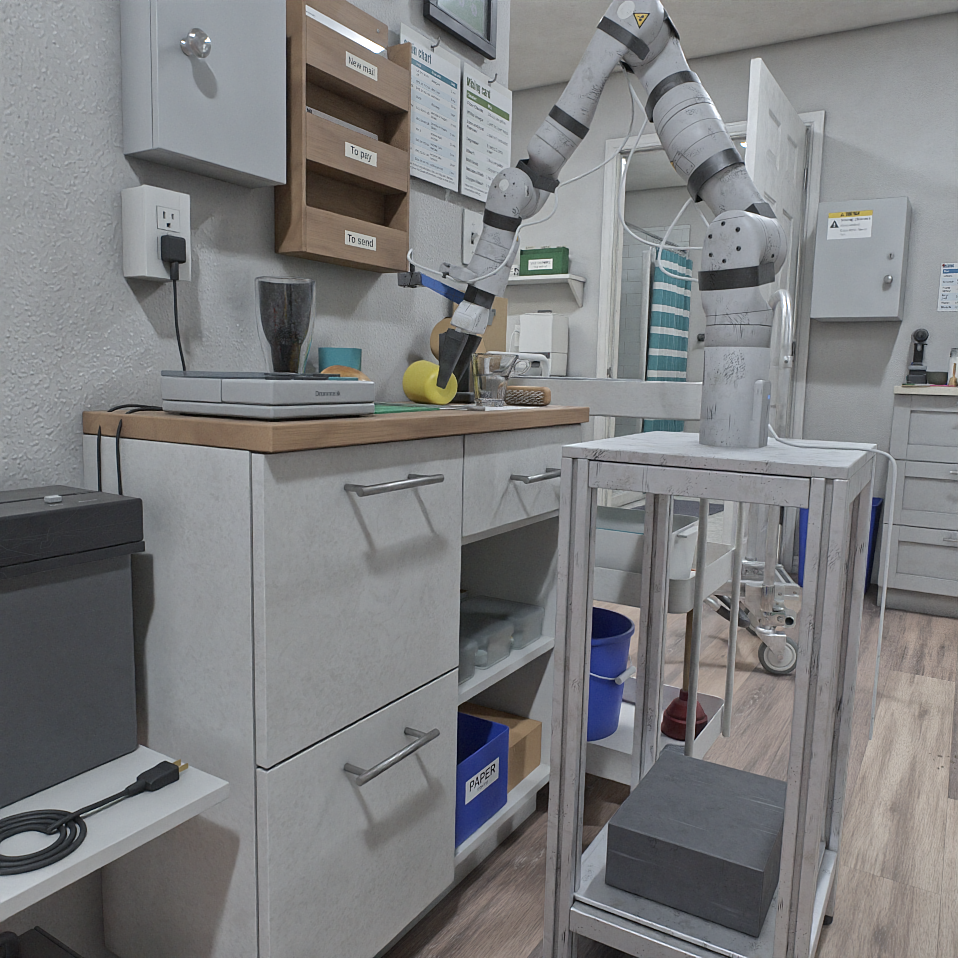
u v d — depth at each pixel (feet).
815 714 3.145
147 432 3.114
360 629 3.343
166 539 3.116
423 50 4.983
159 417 3.071
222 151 3.538
